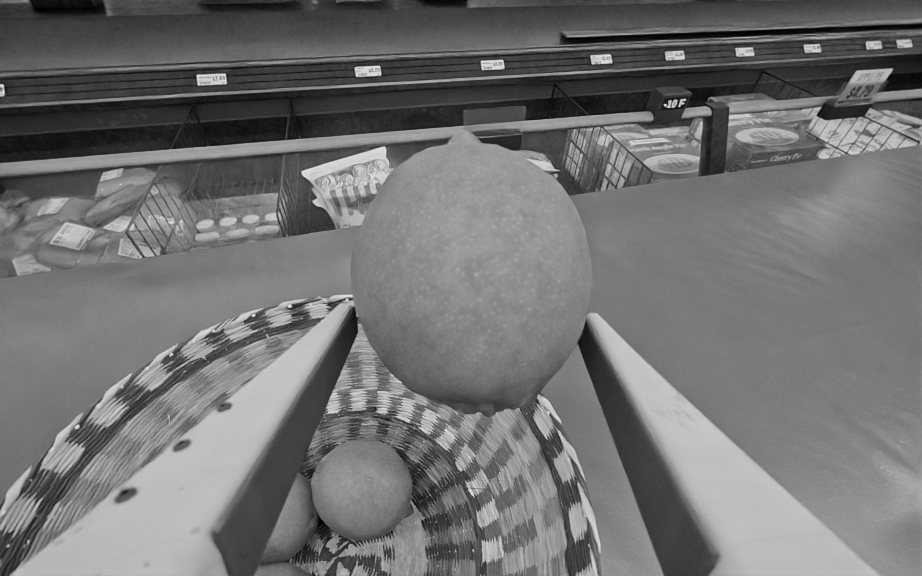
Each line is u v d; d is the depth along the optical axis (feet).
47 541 0.710
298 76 3.995
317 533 0.952
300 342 0.301
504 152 0.301
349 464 0.863
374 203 0.315
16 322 1.374
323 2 4.296
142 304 1.446
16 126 3.870
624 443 0.257
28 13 3.654
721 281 1.616
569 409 1.205
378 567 0.906
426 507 0.991
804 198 2.071
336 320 0.335
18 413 1.148
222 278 1.549
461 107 4.805
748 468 0.204
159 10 3.862
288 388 0.252
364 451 0.898
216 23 3.842
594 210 1.942
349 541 0.940
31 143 4.003
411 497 1.010
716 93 5.532
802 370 1.326
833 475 1.090
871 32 5.414
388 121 4.709
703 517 0.184
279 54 3.977
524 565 0.789
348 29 4.085
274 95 3.949
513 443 0.905
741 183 2.159
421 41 4.240
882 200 2.078
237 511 0.181
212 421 0.222
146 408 0.874
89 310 1.420
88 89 3.648
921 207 2.042
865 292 1.594
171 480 0.186
